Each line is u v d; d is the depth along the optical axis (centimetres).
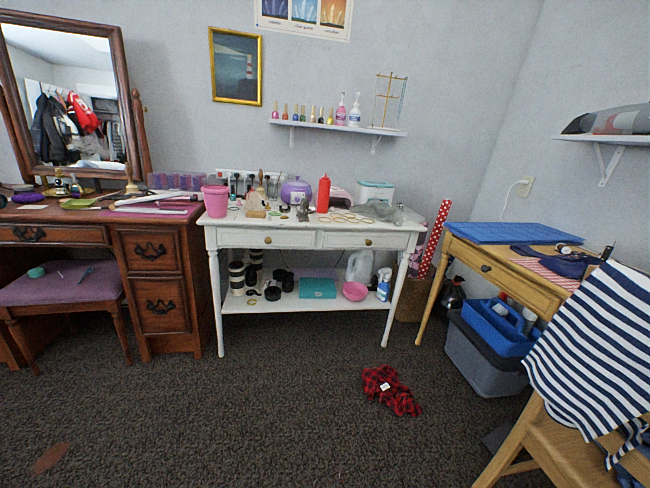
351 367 128.2
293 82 124.8
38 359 116.5
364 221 112.5
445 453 96.0
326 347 138.8
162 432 93.9
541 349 54.4
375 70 128.4
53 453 85.2
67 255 140.8
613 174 100.1
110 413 98.3
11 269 106.5
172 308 109.2
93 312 147.2
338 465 89.4
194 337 118.7
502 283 90.5
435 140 147.8
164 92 118.2
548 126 124.5
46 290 96.5
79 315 144.0
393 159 148.4
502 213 148.5
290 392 112.9
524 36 133.0
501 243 100.3
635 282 41.2
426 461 93.0
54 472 80.8
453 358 136.5
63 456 84.7
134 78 114.3
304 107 124.0
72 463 83.3
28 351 104.1
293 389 114.4
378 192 129.4
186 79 117.5
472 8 124.2
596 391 45.4
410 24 122.8
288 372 122.2
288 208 113.1
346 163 144.9
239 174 134.2
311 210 119.0
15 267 108.2
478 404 115.8
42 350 121.1
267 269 153.6
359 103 133.3
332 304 127.5
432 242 163.3
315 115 132.3
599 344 44.6
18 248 109.2
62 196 104.7
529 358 57.9
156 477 81.9
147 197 93.5
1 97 100.0
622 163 97.5
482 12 125.6
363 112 135.4
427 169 154.2
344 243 110.1
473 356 121.4
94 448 87.5
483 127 149.2
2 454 83.8
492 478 75.1
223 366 122.0
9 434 89.0
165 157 129.1
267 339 140.3
